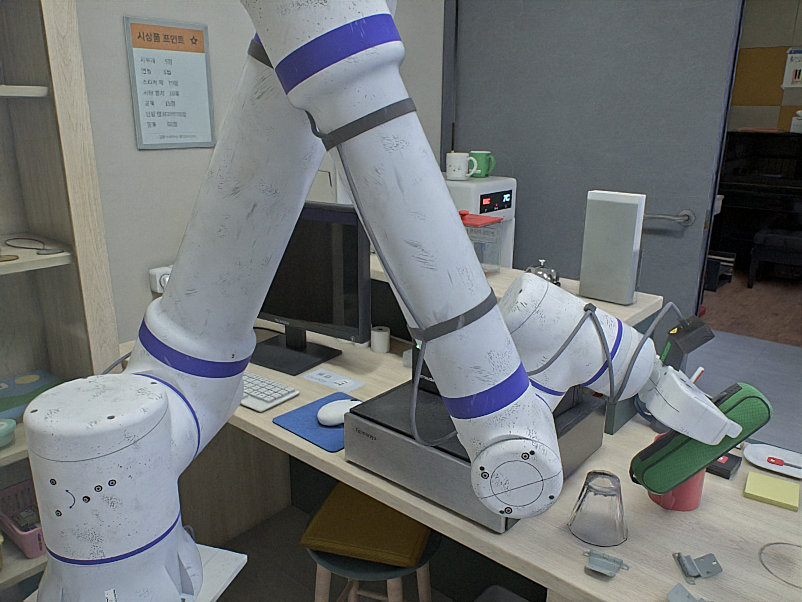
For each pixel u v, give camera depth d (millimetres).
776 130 5217
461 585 1825
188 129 1786
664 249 2256
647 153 2222
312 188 1772
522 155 2535
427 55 2502
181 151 1789
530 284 795
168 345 840
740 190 5225
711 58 2031
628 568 884
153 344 849
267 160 766
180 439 817
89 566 742
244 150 764
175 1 1692
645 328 1274
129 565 756
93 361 1333
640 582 860
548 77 2395
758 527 976
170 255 1826
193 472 1944
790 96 5407
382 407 1133
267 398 1352
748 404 824
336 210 1416
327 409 1264
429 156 642
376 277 1529
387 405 1141
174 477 808
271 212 798
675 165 2171
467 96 2639
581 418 1099
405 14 2364
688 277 2223
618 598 831
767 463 1147
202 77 1788
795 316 4486
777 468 1116
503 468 684
